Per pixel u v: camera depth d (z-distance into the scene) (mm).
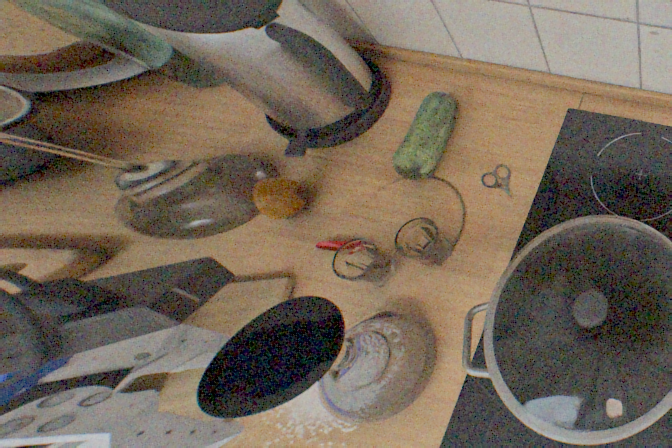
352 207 618
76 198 625
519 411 386
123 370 355
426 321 545
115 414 339
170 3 514
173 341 374
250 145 665
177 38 518
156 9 511
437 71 736
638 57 637
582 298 392
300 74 574
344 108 640
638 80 681
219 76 565
